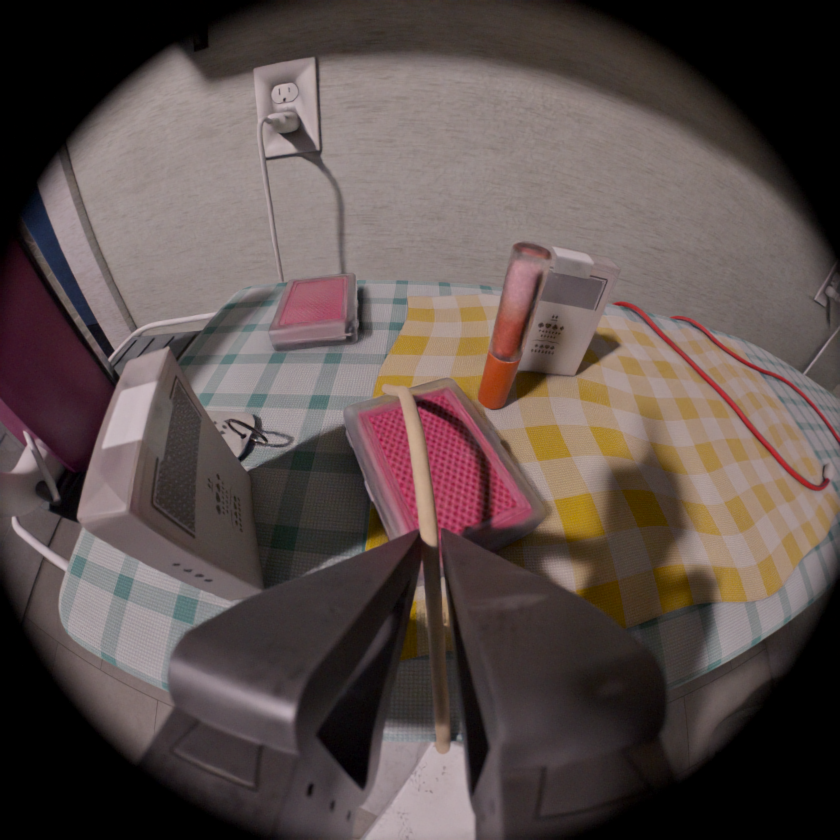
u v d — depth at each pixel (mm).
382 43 191
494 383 182
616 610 117
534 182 320
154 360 86
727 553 130
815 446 193
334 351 235
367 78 225
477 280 437
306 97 233
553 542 143
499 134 276
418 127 275
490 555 67
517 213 355
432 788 94
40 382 110
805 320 381
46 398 116
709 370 259
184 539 72
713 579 121
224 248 381
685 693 595
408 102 250
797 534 128
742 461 178
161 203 306
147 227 329
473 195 341
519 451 180
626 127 239
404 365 225
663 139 237
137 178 266
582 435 190
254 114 242
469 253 405
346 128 272
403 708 93
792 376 291
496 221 366
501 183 325
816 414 234
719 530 141
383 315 271
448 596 75
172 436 83
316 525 145
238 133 257
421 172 319
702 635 102
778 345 452
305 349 236
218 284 426
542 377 225
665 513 151
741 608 106
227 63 181
